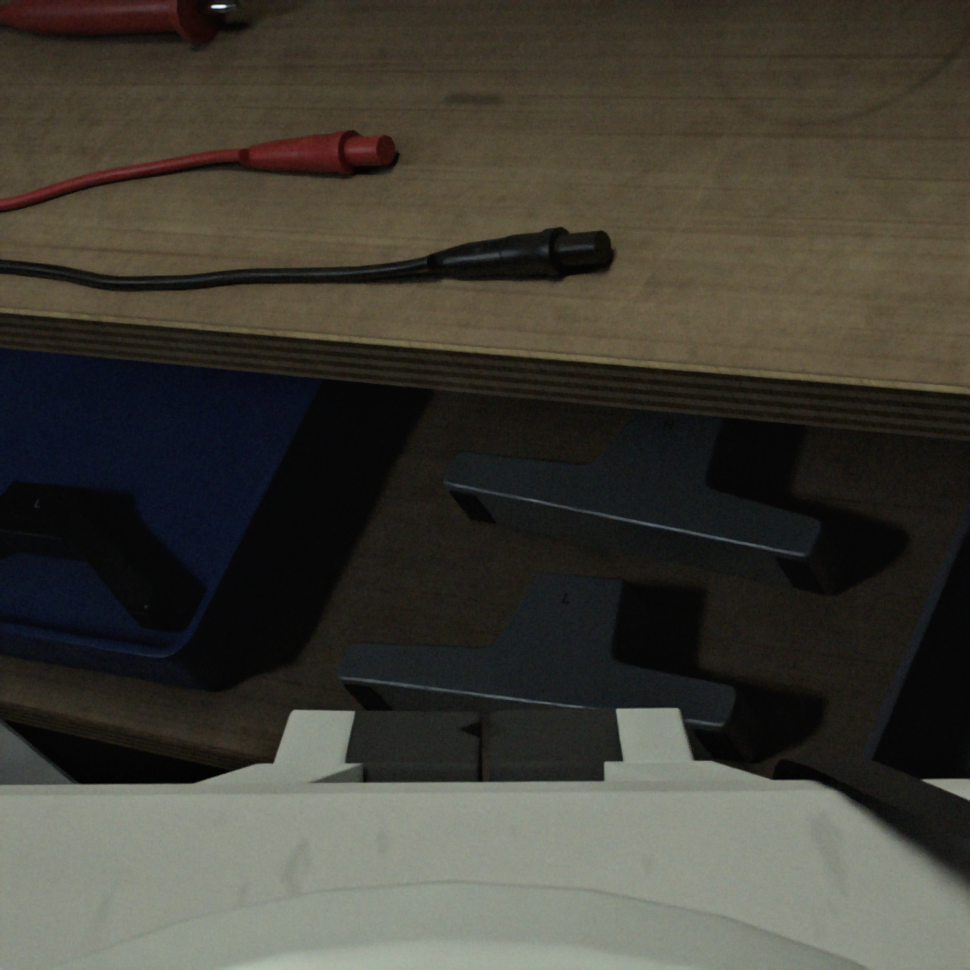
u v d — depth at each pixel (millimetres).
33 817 129
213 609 1079
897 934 112
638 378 596
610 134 645
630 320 601
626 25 668
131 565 1137
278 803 131
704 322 589
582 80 663
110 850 124
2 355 1316
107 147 744
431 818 128
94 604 1168
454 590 1073
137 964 77
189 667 1079
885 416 563
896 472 1002
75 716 1133
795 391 570
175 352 693
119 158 738
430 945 74
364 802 131
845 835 125
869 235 582
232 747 1077
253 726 1079
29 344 731
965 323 553
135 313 691
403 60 704
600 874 120
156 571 1162
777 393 574
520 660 993
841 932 112
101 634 1154
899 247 575
